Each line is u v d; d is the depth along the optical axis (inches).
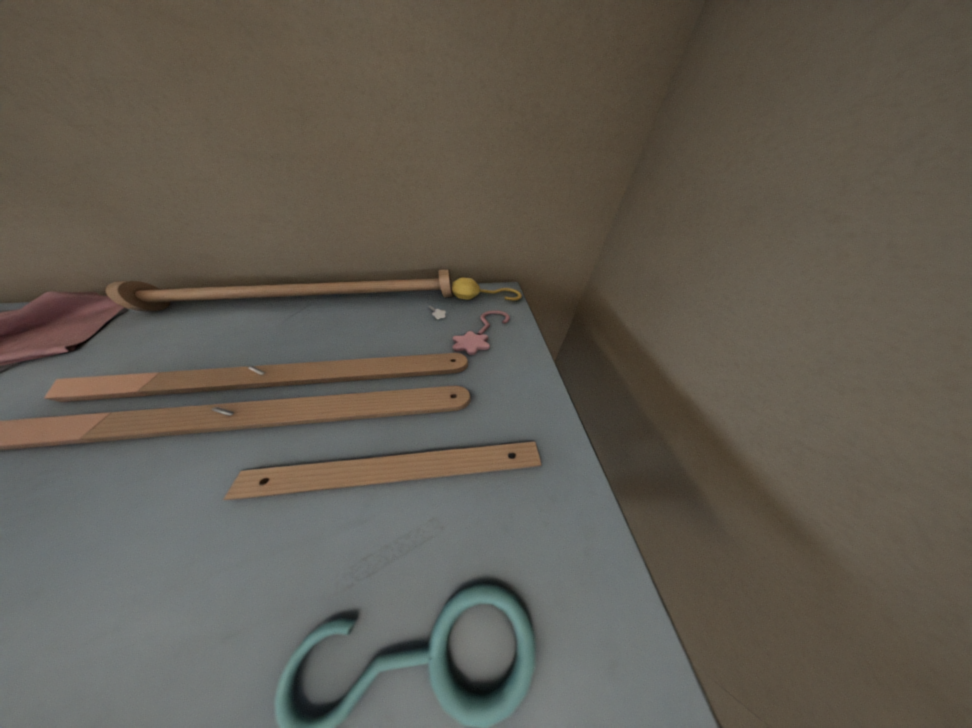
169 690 5.71
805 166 7.93
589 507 8.59
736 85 9.53
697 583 14.69
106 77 10.37
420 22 9.99
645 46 11.16
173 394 12.09
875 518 7.40
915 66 5.88
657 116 13.30
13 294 18.48
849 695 8.50
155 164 12.93
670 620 6.67
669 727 5.41
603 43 10.96
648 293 15.68
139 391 11.57
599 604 6.82
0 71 9.97
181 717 5.45
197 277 18.84
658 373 15.69
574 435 10.64
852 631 8.22
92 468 9.42
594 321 23.20
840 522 8.18
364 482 8.81
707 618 14.27
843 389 7.72
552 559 7.53
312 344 15.01
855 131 6.87
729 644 13.02
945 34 5.48
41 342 14.43
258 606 6.73
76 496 8.70
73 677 5.84
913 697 7.12
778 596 10.35
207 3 9.16
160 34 9.62
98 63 10.04
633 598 6.92
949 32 5.44
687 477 14.42
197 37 9.76
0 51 9.58
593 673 5.95
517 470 9.51
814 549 8.95
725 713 13.83
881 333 6.86
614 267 18.95
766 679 11.30
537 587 7.07
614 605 6.81
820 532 8.72
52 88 10.47
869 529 7.55
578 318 26.68
